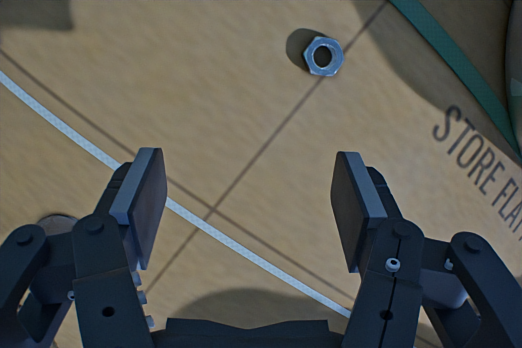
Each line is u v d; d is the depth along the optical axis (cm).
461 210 28.8
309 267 28.1
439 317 8.8
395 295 6.5
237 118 23.9
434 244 9.1
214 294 27.7
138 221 9.6
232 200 25.6
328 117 24.8
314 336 6.5
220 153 24.4
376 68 24.2
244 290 28.0
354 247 10.2
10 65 20.4
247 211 26.0
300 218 26.7
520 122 24.5
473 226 29.6
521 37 21.8
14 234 7.8
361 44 23.6
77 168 23.3
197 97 23.1
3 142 21.8
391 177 26.8
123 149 23.4
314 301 29.3
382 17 23.2
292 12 22.4
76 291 6.2
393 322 6.0
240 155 24.7
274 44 22.8
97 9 20.5
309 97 24.2
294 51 23.1
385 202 10.6
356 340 5.7
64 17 20.2
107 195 10.3
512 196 29.5
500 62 25.4
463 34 24.3
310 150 25.3
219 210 25.6
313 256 27.9
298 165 25.5
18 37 19.9
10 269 6.9
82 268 7.3
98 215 8.8
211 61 22.6
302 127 24.7
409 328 5.9
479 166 27.8
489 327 6.7
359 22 23.1
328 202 26.7
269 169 25.3
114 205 9.3
